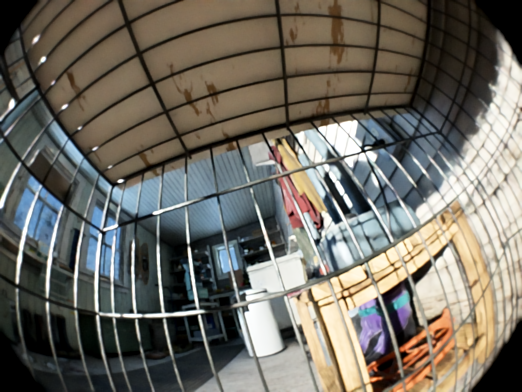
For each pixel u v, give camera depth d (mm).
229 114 214
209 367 908
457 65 110
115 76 127
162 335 1693
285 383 497
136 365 787
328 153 498
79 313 907
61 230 1148
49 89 82
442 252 263
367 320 394
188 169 2299
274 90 202
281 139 1153
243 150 2341
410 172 349
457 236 191
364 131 485
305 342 1071
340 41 156
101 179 1864
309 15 122
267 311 1285
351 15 124
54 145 1146
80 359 445
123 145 196
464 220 184
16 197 547
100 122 158
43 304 533
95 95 130
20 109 415
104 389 228
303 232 1229
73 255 1155
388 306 312
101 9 57
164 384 516
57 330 529
